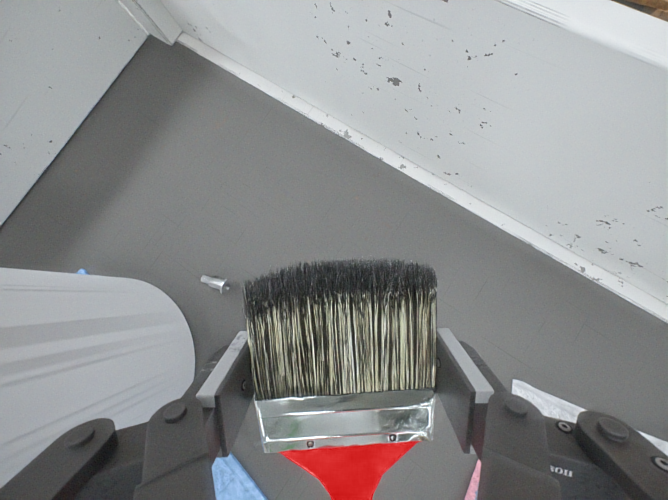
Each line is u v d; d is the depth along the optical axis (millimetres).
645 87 165
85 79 455
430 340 105
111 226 454
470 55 210
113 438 66
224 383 82
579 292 365
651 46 152
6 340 209
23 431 200
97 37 439
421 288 104
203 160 454
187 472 52
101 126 485
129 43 478
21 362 210
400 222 404
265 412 103
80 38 424
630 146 200
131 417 291
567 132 219
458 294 381
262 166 441
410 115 316
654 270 304
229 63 476
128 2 432
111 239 450
